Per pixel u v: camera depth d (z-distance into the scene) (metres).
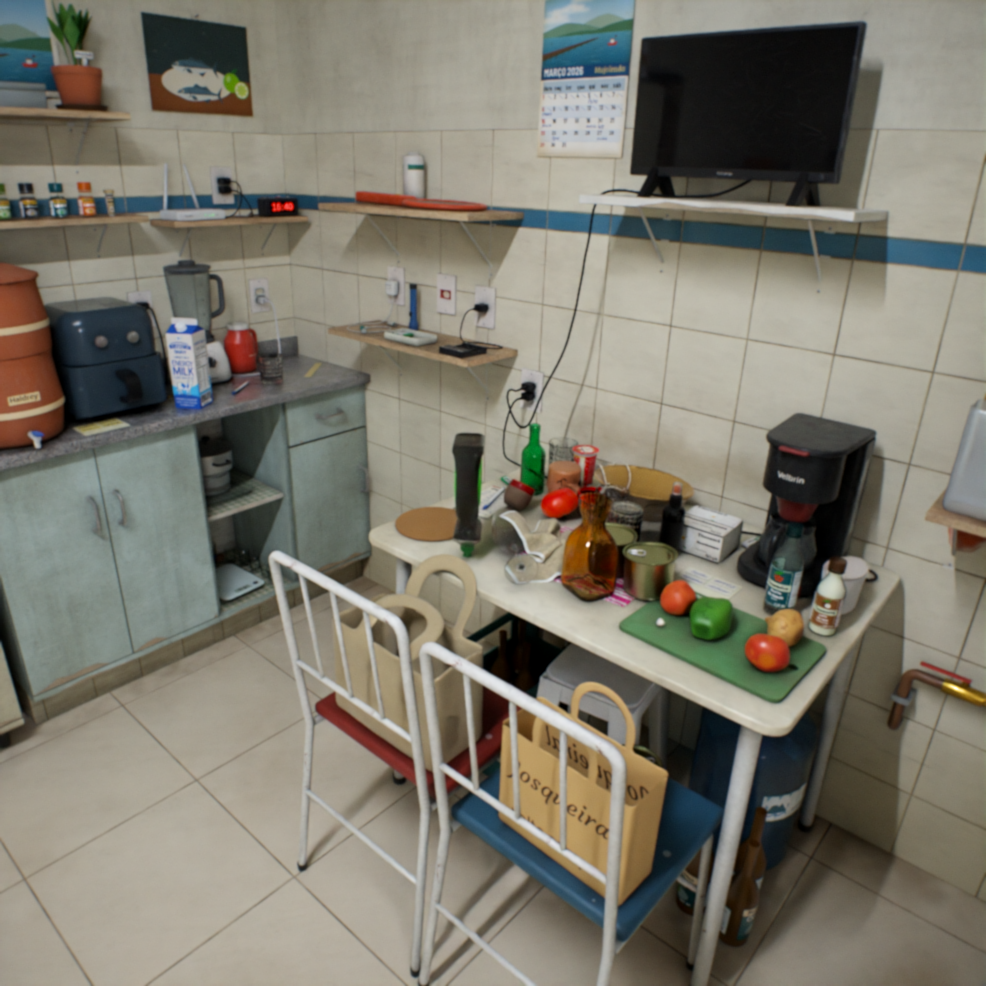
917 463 1.562
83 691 2.283
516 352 2.195
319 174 2.557
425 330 2.419
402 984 1.527
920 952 1.606
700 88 1.513
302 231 2.706
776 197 1.598
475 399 2.370
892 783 1.799
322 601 2.890
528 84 1.923
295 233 2.737
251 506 2.531
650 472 1.945
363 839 1.573
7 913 1.633
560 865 1.272
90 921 1.627
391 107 2.258
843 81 1.339
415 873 1.780
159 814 1.915
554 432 2.195
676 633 1.382
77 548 2.085
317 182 2.577
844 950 1.612
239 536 2.941
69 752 2.104
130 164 2.281
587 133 1.845
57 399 1.954
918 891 1.752
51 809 1.912
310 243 2.695
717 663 1.299
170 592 2.352
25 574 1.995
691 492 1.814
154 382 2.191
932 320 1.467
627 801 1.260
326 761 2.112
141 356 2.139
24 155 2.060
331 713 1.617
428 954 1.479
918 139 1.393
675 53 1.525
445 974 1.550
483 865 1.806
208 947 1.585
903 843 1.822
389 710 1.476
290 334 2.900
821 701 1.866
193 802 1.956
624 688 1.752
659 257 1.802
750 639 1.280
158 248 2.423
